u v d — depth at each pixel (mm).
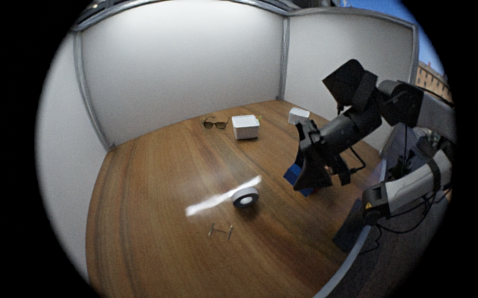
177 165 451
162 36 411
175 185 376
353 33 366
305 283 144
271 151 526
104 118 422
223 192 368
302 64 807
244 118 630
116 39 250
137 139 601
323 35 540
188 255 206
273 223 287
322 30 522
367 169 410
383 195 150
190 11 392
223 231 269
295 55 817
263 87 984
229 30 582
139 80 476
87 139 304
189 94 704
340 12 328
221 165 460
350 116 145
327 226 258
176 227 262
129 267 121
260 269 190
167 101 645
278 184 392
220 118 782
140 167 426
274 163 469
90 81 260
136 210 273
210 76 713
